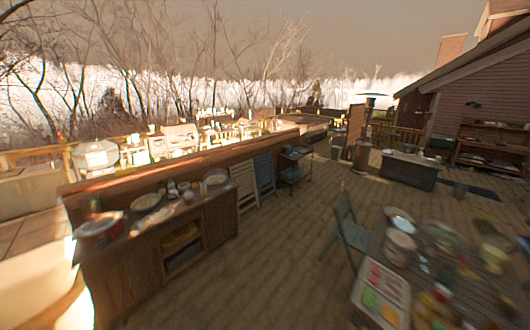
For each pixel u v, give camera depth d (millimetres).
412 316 946
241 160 2585
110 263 1233
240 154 2547
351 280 1772
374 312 983
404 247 1194
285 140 3397
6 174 2287
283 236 2276
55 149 3001
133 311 1466
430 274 1208
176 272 1676
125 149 3044
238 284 1697
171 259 1796
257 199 2774
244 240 2194
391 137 5726
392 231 1328
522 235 2441
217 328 1381
